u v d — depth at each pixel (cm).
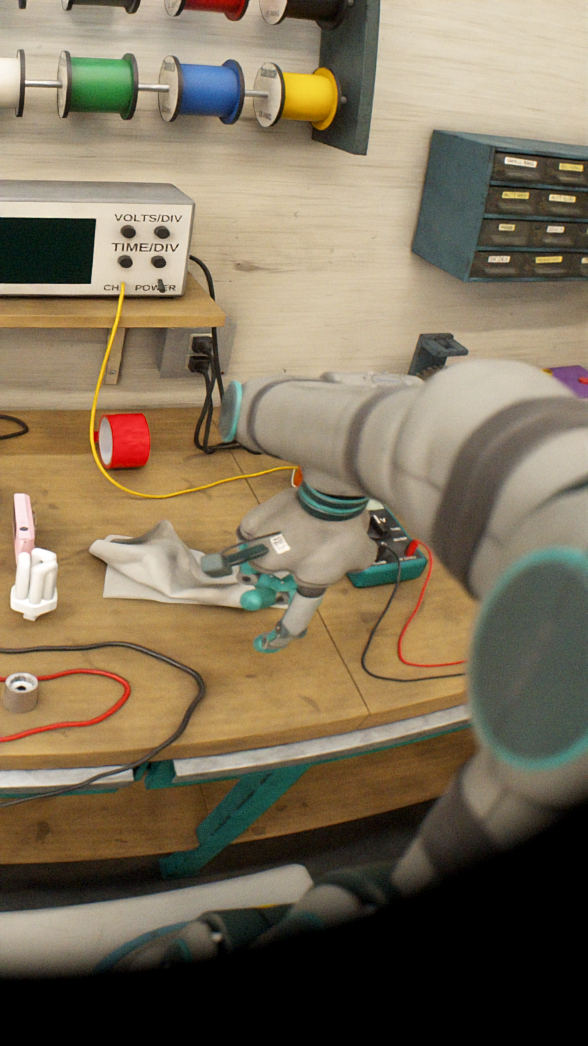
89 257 95.3
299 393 41.4
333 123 93.3
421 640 64.8
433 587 73.7
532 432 18.5
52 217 93.2
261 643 59.0
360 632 67.8
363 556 53.7
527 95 105.2
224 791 92.0
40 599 70.5
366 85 90.6
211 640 69.1
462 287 118.1
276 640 56.4
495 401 21.5
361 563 53.9
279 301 117.5
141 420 102.5
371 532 80.4
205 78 91.1
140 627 71.9
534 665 11.1
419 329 120.8
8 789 53.5
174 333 113.9
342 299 117.9
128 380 121.8
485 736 11.7
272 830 80.9
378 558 75.1
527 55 102.6
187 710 58.1
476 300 119.3
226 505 94.8
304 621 54.2
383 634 66.9
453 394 23.4
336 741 55.9
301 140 107.6
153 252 95.4
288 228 112.8
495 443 19.5
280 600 60.9
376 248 114.7
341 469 31.0
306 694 59.3
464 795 12.7
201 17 100.4
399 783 86.6
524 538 14.1
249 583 62.3
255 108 99.7
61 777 54.5
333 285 116.8
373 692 58.1
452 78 104.2
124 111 93.7
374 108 105.9
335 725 55.5
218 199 110.7
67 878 89.4
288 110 93.1
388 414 26.7
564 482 15.8
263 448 46.4
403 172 109.9
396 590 74.2
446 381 24.3
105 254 95.3
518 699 11.0
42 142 106.7
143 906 34.1
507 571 14.0
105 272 96.2
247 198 110.8
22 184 99.9
